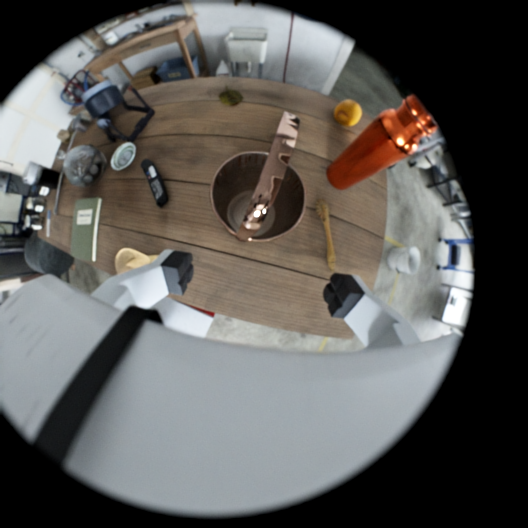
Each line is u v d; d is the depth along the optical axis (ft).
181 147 1.026
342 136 0.754
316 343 3.532
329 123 0.762
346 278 0.170
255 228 0.371
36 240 3.299
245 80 0.846
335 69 1.417
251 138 0.920
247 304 1.030
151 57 2.256
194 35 1.466
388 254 2.829
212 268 1.057
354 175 0.596
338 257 0.877
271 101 0.840
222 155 0.974
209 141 0.981
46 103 1.979
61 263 4.374
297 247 0.935
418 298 2.493
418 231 2.389
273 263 0.975
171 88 0.985
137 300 0.188
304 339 3.601
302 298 0.952
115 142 1.155
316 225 0.895
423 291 2.402
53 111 2.559
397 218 2.652
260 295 1.008
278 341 3.754
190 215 1.056
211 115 0.953
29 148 2.531
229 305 1.055
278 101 0.827
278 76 2.660
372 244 0.801
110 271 1.245
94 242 1.236
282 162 0.261
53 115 2.691
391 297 2.878
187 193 1.047
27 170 0.805
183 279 0.227
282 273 0.968
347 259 0.861
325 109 0.743
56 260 4.095
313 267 0.922
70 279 5.280
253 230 0.386
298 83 2.652
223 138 0.959
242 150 0.943
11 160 1.969
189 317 1.795
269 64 2.268
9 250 5.251
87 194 1.258
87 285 5.004
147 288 0.195
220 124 0.949
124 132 1.121
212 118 0.955
